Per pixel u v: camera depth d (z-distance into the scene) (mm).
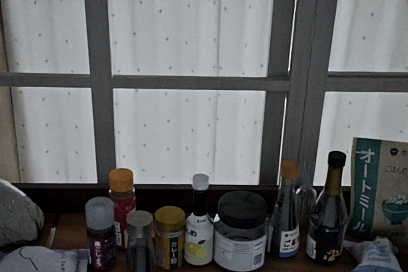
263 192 1334
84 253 1212
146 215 1138
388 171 1217
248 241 1149
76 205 1338
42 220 1266
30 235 1230
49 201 1331
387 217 1246
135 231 1116
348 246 1241
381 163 1216
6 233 1219
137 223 1117
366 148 1218
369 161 1220
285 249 1212
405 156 1209
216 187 1334
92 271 1188
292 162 1162
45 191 1319
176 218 1157
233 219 1139
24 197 1236
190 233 1161
